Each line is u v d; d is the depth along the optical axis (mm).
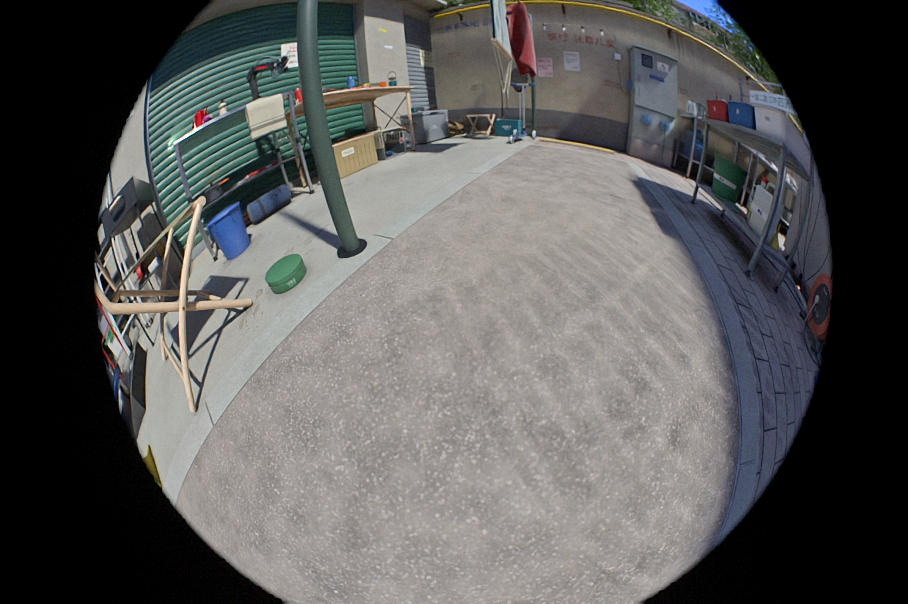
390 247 690
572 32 1593
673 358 315
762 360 187
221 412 242
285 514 136
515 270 566
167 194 558
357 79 1897
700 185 861
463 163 1496
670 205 915
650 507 126
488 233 713
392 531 163
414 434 287
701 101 1186
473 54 2353
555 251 618
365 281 571
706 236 667
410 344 418
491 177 1187
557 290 501
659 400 263
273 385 330
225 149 978
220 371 325
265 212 1126
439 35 2266
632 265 548
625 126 2116
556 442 259
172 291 353
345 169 1603
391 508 193
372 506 191
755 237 375
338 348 411
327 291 545
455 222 785
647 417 249
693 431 190
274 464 205
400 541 151
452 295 513
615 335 388
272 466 201
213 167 931
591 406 292
